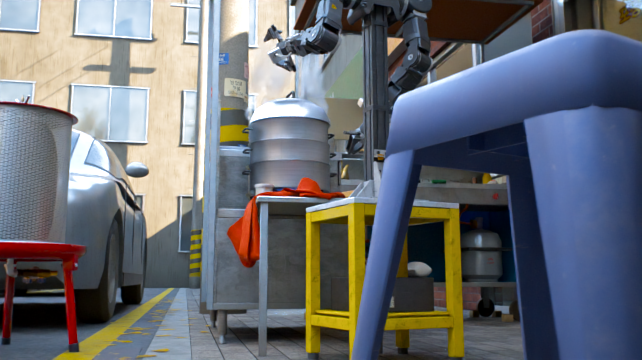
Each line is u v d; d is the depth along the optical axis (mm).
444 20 4164
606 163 495
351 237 1773
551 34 3944
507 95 581
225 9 4844
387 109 2040
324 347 2318
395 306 1854
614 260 469
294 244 2539
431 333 2906
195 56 17233
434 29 4315
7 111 2253
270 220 2536
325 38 1909
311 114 2695
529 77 563
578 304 474
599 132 503
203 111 16930
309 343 1969
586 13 3689
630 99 526
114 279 3889
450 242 1903
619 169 495
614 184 490
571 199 499
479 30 4332
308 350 1972
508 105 577
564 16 3663
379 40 2068
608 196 486
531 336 874
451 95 648
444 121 649
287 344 2425
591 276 473
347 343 2460
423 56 2076
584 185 496
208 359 1977
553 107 533
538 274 877
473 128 610
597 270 472
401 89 2097
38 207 2206
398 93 2103
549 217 513
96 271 3246
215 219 2494
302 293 2515
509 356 2048
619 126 508
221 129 4681
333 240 2573
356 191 2013
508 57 592
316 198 2155
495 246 3888
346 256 2573
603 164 494
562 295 487
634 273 469
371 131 2016
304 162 2650
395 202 691
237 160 2992
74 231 3050
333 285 1977
